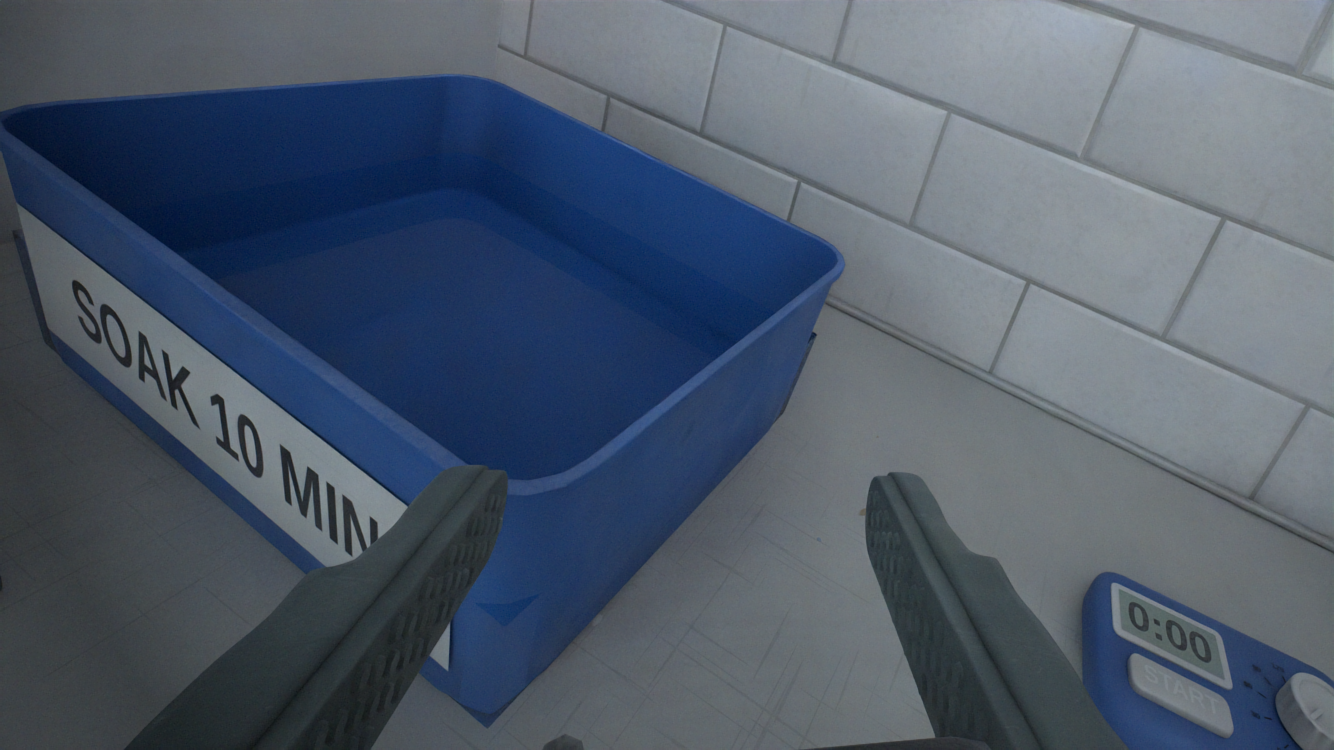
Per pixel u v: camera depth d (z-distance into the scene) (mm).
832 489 277
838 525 262
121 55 291
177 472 206
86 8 276
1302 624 286
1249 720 217
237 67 332
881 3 364
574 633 191
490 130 350
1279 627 281
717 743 183
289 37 348
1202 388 348
